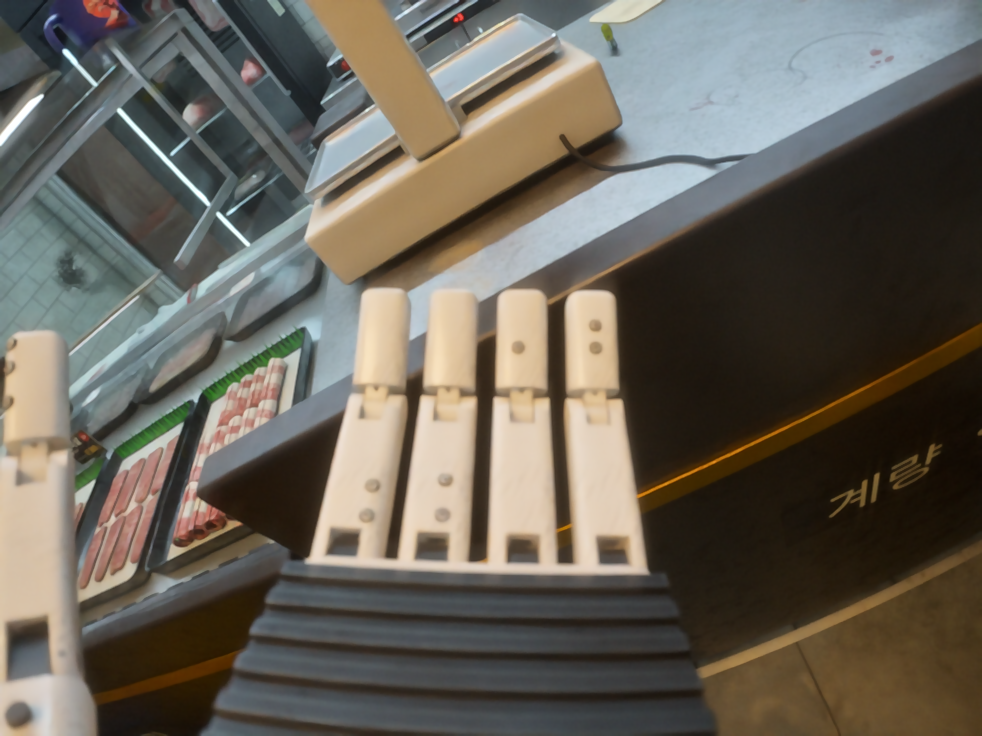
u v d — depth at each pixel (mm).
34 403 104
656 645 78
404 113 507
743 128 463
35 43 1502
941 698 680
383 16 444
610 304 146
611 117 539
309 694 71
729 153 449
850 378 369
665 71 618
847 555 628
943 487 551
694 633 719
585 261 289
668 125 531
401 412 140
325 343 601
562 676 74
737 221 263
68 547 92
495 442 131
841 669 790
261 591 446
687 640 79
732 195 262
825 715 759
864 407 394
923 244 291
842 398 382
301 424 330
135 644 499
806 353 341
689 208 273
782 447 410
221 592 451
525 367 141
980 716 636
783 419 389
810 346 337
